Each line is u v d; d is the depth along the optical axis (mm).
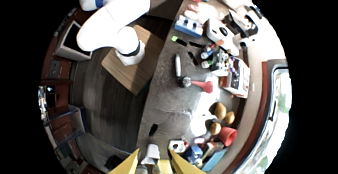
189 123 343
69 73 842
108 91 1108
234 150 281
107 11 73
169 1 578
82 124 902
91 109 1080
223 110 300
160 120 324
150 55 458
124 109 1171
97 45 137
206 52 285
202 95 337
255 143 150
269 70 131
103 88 1089
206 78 332
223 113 297
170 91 317
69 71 824
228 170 213
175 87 318
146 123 318
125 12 104
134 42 267
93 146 1135
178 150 329
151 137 328
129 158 81
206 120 354
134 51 319
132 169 61
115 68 437
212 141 374
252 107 271
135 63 444
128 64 439
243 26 131
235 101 376
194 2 274
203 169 292
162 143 338
